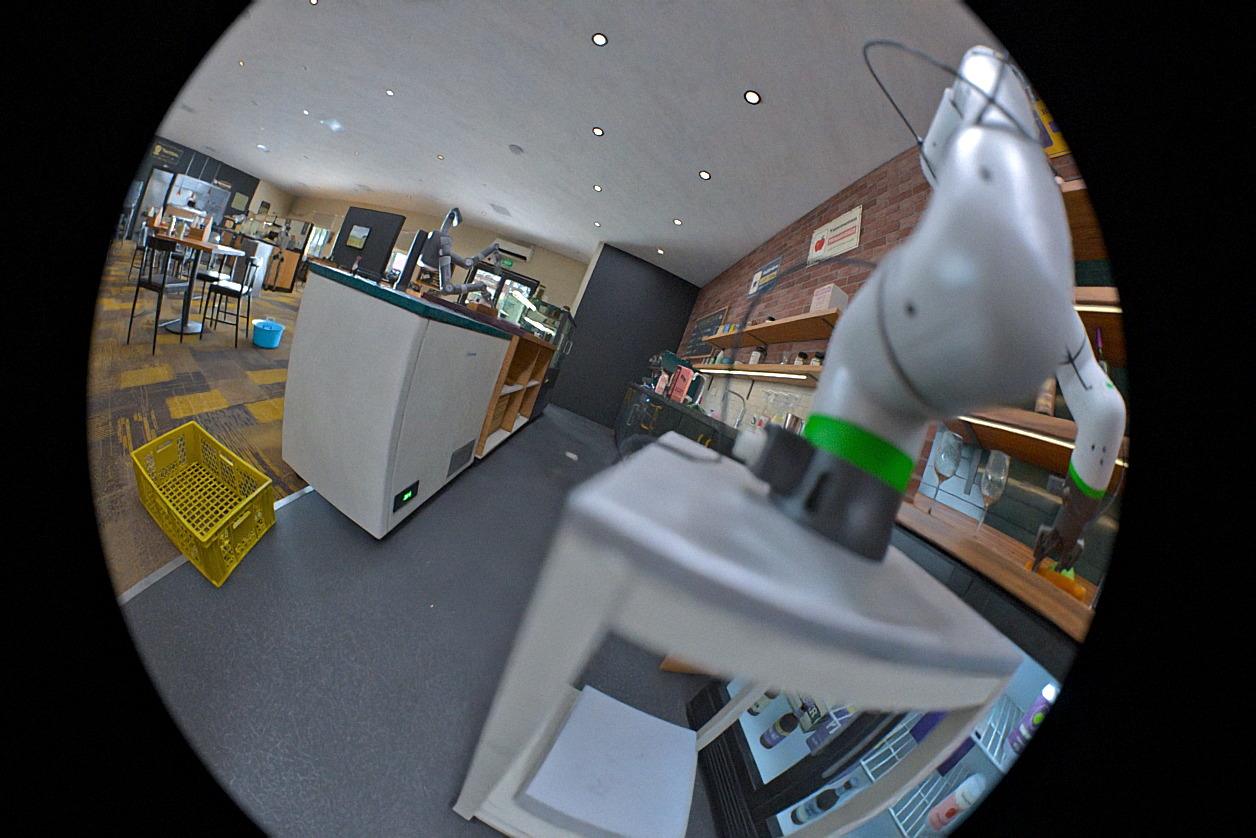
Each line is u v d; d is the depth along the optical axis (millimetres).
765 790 276
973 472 458
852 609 87
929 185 668
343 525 827
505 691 129
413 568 880
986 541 327
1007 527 262
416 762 288
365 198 5676
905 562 218
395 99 1796
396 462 844
